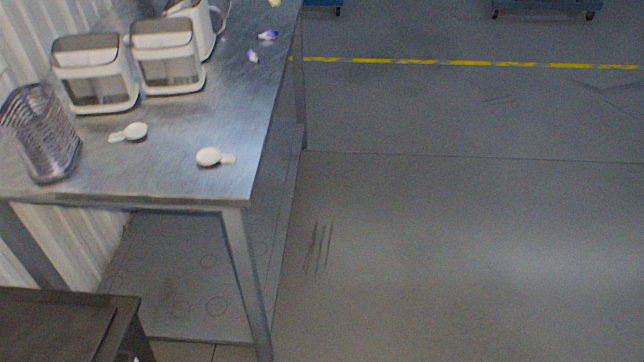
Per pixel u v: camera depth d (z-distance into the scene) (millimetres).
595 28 3454
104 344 1036
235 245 1133
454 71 3039
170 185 1008
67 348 1019
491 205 2167
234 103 1232
